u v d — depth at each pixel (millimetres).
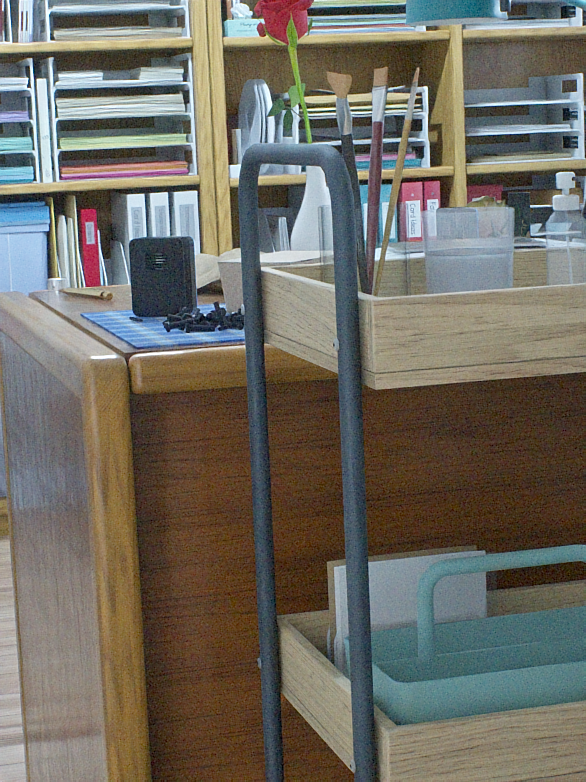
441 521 1827
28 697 2369
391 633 1562
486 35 4427
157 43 4215
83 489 1734
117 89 4504
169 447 1741
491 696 1435
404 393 1798
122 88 4507
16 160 4423
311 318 1492
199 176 4297
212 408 1747
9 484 2385
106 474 1675
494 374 1365
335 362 1435
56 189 4198
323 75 4639
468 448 1824
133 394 1724
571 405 1848
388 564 1651
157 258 1961
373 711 1402
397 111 4410
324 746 1825
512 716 1407
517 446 1838
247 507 1770
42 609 2138
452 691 1424
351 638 1391
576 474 1860
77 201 4514
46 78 4416
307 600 1799
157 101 4266
